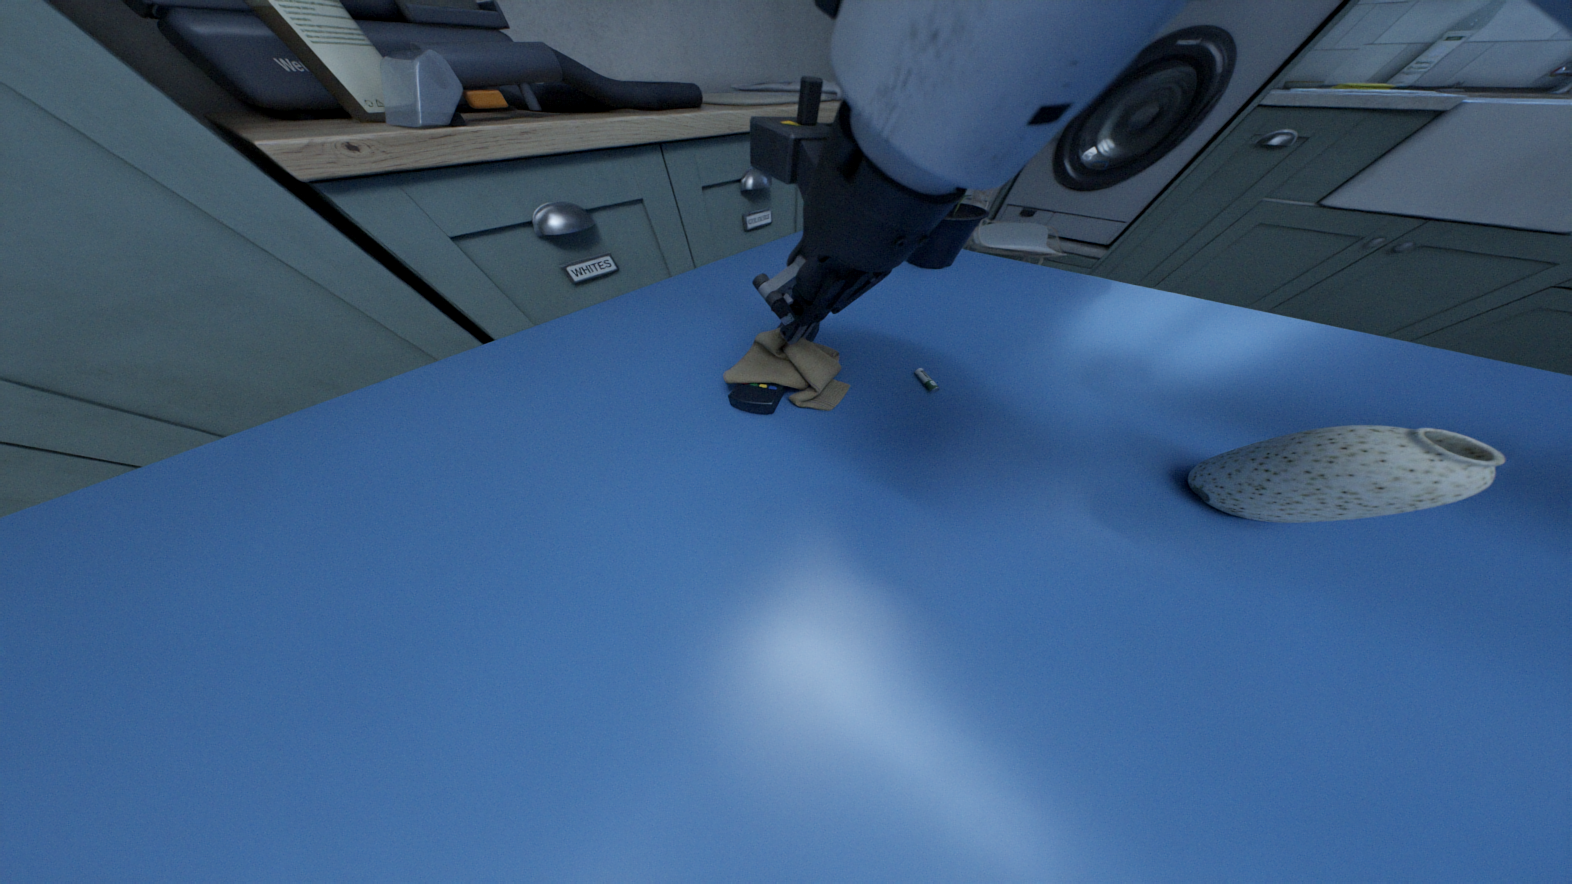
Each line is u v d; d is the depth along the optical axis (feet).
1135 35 0.257
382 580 0.664
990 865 0.428
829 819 0.454
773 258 1.832
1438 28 3.205
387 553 0.702
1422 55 3.248
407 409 1.001
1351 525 0.755
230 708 0.530
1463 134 2.802
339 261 1.125
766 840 0.441
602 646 0.590
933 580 0.669
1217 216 3.923
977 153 0.333
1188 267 4.383
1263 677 0.563
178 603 0.634
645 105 1.540
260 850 0.434
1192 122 3.398
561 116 1.391
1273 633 0.608
